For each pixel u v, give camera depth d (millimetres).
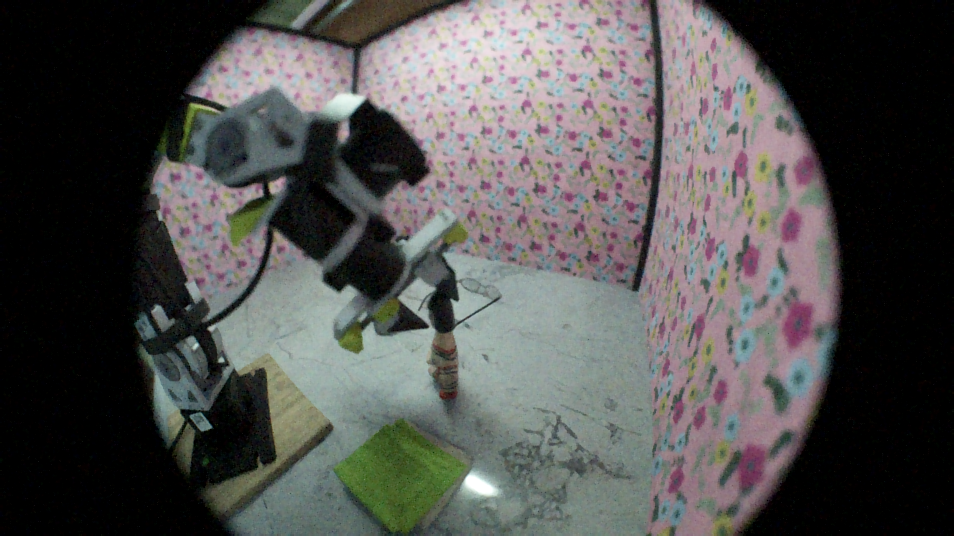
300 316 471
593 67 454
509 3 443
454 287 265
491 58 552
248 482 136
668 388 244
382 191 157
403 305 266
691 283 251
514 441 253
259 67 421
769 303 96
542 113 570
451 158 744
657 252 462
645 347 401
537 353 401
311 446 212
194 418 130
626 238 599
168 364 108
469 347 415
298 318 463
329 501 160
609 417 274
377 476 187
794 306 72
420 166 161
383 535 142
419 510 164
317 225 140
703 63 165
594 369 360
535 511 174
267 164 102
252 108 84
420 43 607
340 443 228
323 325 448
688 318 241
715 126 174
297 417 233
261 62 417
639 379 330
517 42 500
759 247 113
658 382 287
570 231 666
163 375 107
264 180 130
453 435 260
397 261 197
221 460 137
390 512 153
